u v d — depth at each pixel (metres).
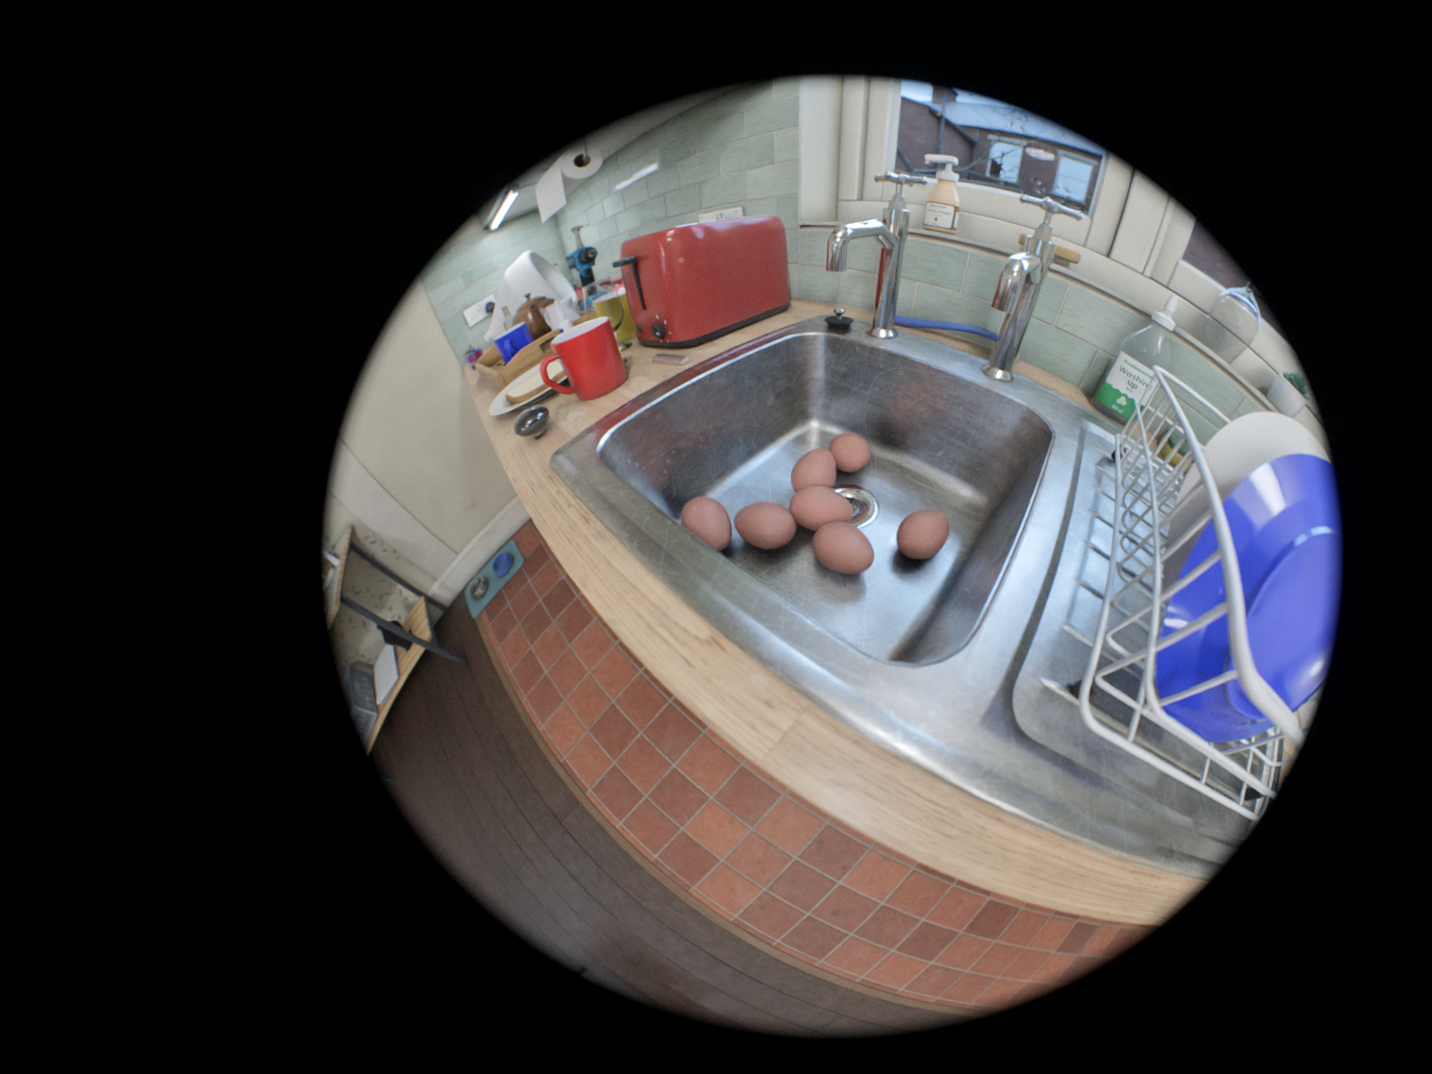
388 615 0.676
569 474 0.243
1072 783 0.128
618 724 0.886
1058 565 0.214
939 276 0.378
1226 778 0.104
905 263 0.386
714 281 0.331
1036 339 0.372
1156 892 0.068
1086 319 0.299
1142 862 0.086
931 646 0.263
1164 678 0.121
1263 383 0.184
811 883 0.653
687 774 0.825
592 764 0.795
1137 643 0.179
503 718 0.812
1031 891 0.095
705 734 0.904
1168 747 0.133
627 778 0.791
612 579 0.193
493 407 0.318
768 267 0.382
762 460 0.495
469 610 1.036
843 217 0.429
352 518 0.412
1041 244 0.194
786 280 0.434
